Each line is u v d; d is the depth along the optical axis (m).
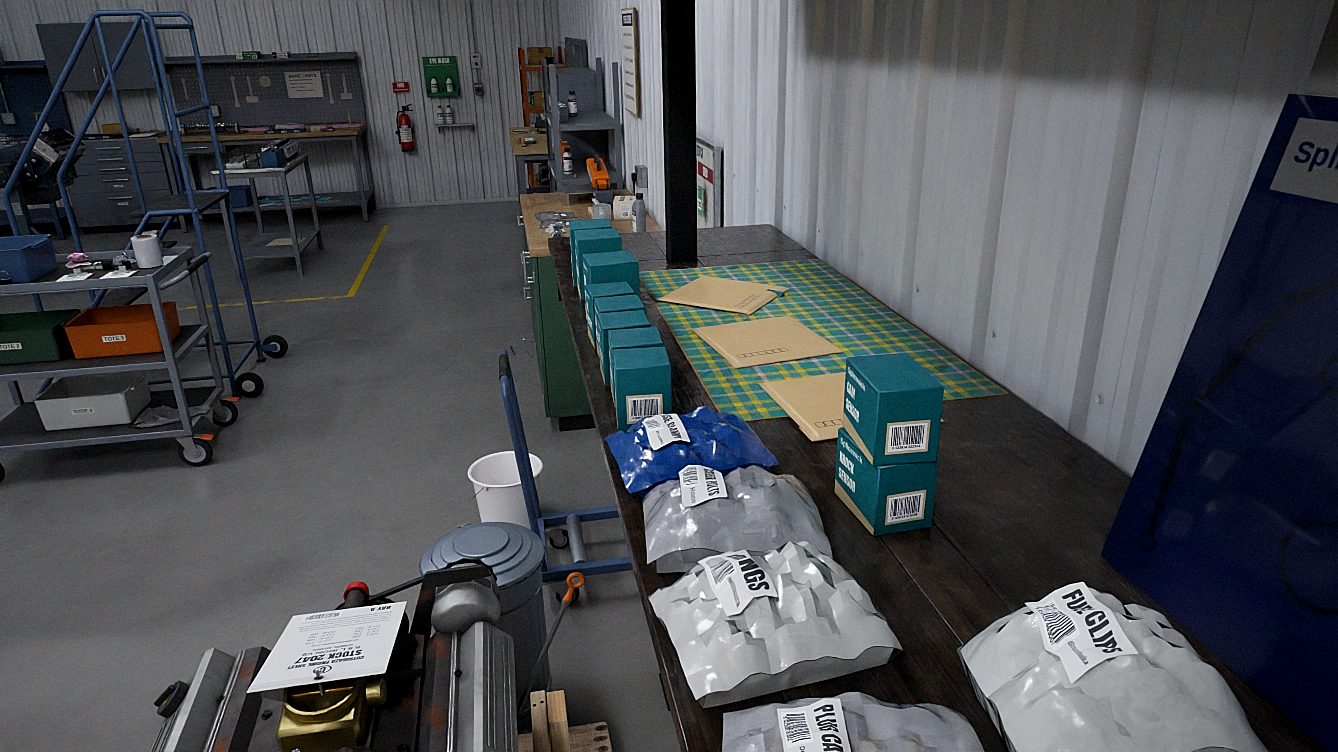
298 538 3.331
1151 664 0.605
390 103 9.074
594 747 2.163
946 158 1.462
